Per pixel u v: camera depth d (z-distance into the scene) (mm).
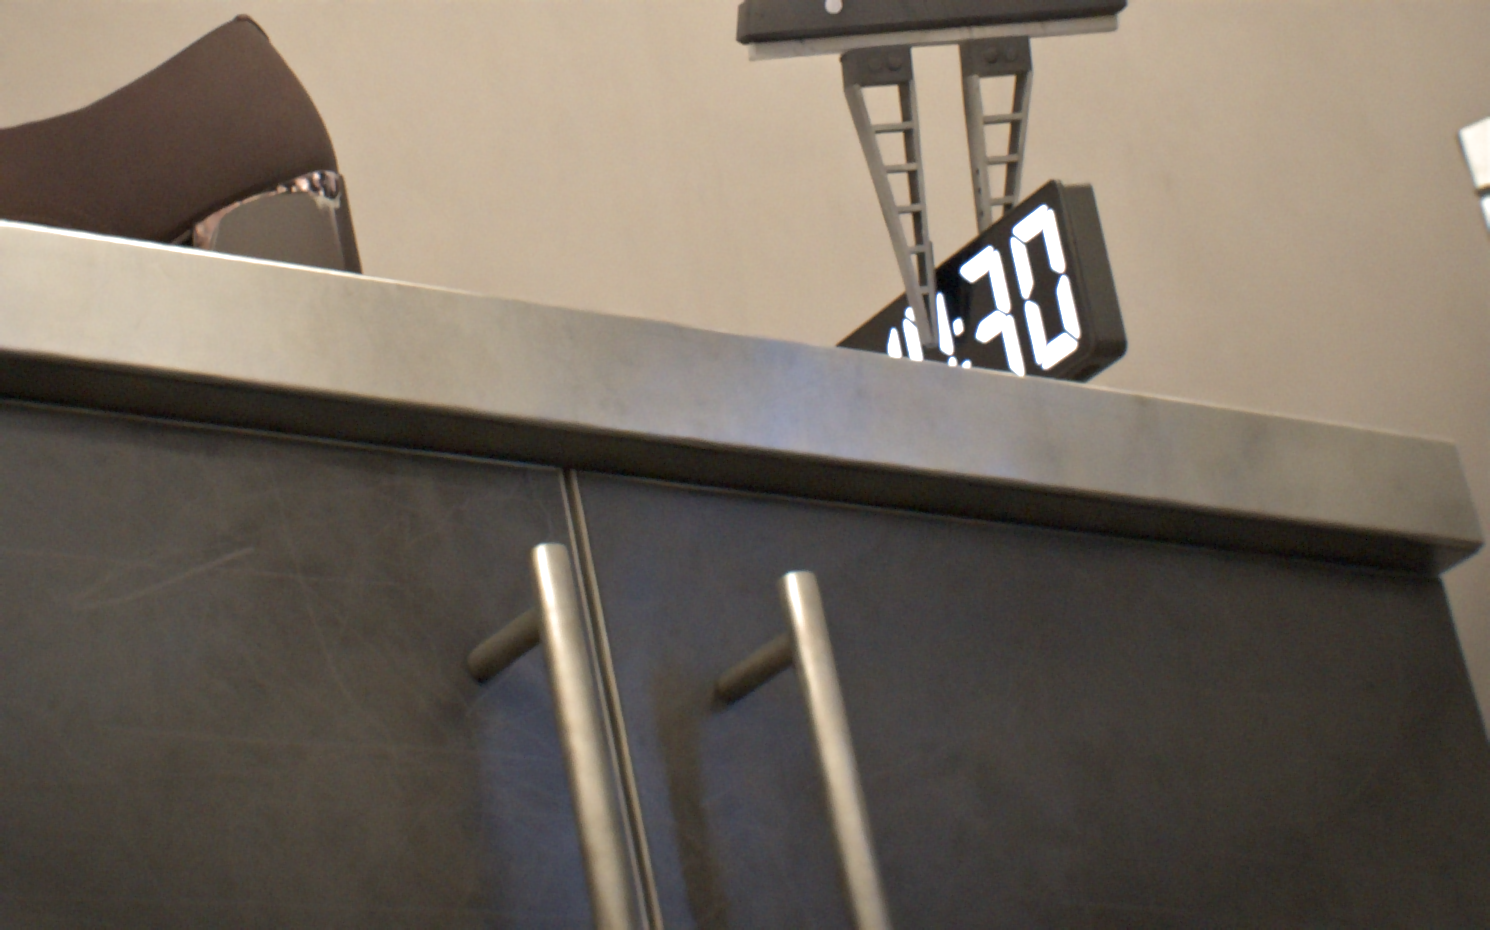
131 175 1252
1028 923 1213
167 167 1254
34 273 1094
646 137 1929
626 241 1888
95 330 1097
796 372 1240
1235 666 1318
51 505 1086
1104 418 1309
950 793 1220
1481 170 866
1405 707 1355
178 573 1099
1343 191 2214
